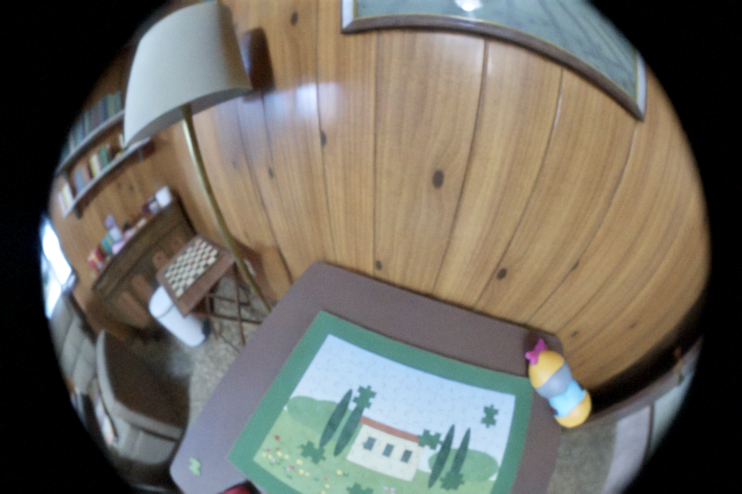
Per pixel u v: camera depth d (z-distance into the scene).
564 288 0.386
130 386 0.355
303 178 0.510
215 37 0.118
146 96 0.090
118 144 0.408
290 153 0.469
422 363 0.425
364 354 0.439
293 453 0.266
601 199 0.224
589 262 0.310
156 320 0.928
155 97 0.105
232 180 0.640
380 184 0.440
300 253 0.755
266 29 0.217
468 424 0.315
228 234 0.489
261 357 0.419
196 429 0.244
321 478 0.235
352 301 0.552
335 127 0.381
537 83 0.173
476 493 0.193
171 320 0.805
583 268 0.328
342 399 0.363
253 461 0.233
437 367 0.417
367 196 0.475
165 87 0.108
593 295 0.345
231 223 0.863
